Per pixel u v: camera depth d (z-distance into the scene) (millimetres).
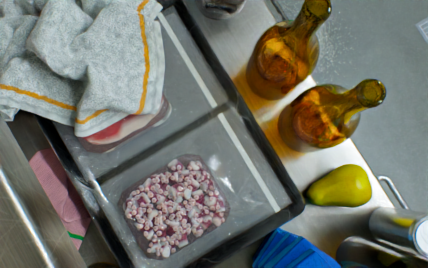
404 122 1584
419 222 567
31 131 714
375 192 711
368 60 1604
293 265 524
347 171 659
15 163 177
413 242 561
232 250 668
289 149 716
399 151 1574
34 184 183
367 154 1571
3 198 161
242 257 699
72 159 700
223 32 734
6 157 172
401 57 1606
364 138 1577
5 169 165
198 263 688
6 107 665
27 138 713
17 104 660
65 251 174
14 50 692
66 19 648
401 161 1570
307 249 544
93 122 649
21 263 159
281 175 692
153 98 647
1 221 161
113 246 667
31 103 664
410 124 1583
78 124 635
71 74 616
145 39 659
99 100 609
